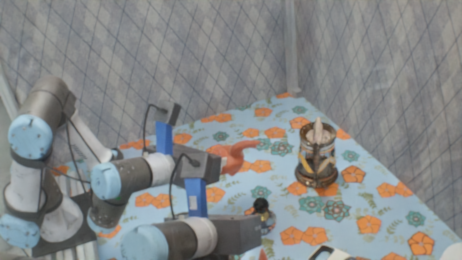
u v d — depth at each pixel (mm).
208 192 956
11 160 1703
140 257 426
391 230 760
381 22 765
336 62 1007
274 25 1163
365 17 813
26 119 506
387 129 876
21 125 500
